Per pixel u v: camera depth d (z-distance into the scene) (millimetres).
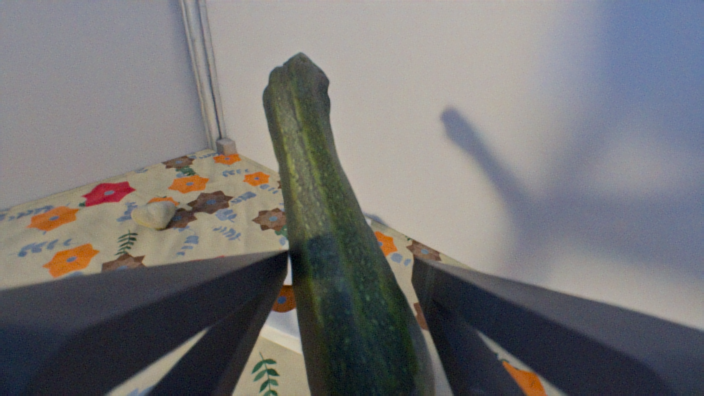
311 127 112
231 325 73
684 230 245
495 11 259
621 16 217
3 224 374
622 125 241
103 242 363
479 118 303
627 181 254
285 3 387
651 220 255
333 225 94
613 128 245
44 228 374
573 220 291
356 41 349
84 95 421
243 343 71
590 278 303
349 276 86
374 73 352
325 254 91
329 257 90
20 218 386
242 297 67
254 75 480
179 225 402
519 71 267
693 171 227
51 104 396
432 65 309
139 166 517
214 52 517
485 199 335
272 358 263
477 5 265
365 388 73
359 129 400
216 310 56
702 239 240
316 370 80
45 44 371
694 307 262
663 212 248
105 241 365
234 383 68
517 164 300
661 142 231
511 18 255
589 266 299
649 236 260
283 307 308
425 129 343
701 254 245
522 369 275
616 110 239
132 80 461
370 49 343
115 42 427
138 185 475
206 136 597
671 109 221
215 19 480
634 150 243
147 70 472
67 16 378
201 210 435
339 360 77
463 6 272
